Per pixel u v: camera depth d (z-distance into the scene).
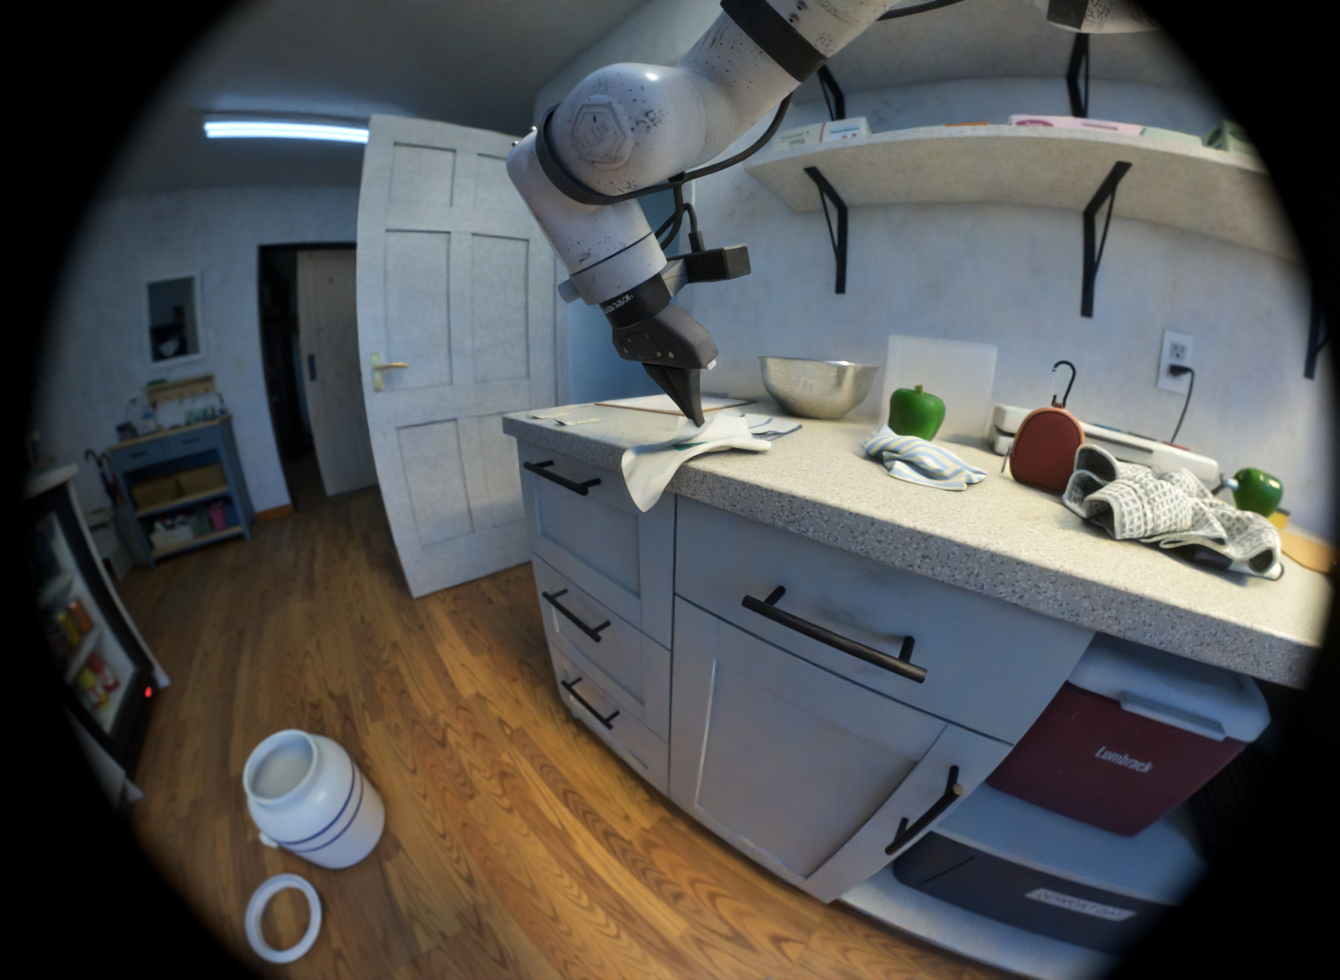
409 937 0.289
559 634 0.750
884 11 0.077
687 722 0.505
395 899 0.352
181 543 1.146
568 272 0.245
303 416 4.245
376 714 0.797
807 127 0.507
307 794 0.359
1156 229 0.267
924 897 0.356
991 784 0.309
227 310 1.299
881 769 0.304
